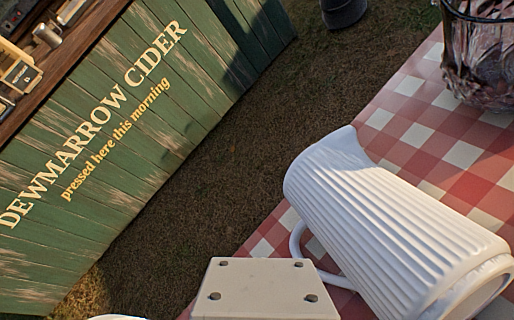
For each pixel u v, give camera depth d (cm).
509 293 27.1
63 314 200.6
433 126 37.3
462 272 20.6
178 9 154.7
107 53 147.1
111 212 191.6
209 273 19.2
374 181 28.0
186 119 188.1
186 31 162.1
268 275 18.9
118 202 190.8
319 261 37.1
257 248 42.5
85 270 202.5
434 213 24.2
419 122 38.4
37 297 192.9
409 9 164.4
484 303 25.9
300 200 32.8
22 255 174.0
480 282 20.3
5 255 168.8
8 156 146.0
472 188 32.1
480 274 20.5
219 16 167.8
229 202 169.1
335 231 28.1
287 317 14.4
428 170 35.2
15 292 183.1
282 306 15.2
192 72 175.3
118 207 192.5
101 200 183.7
